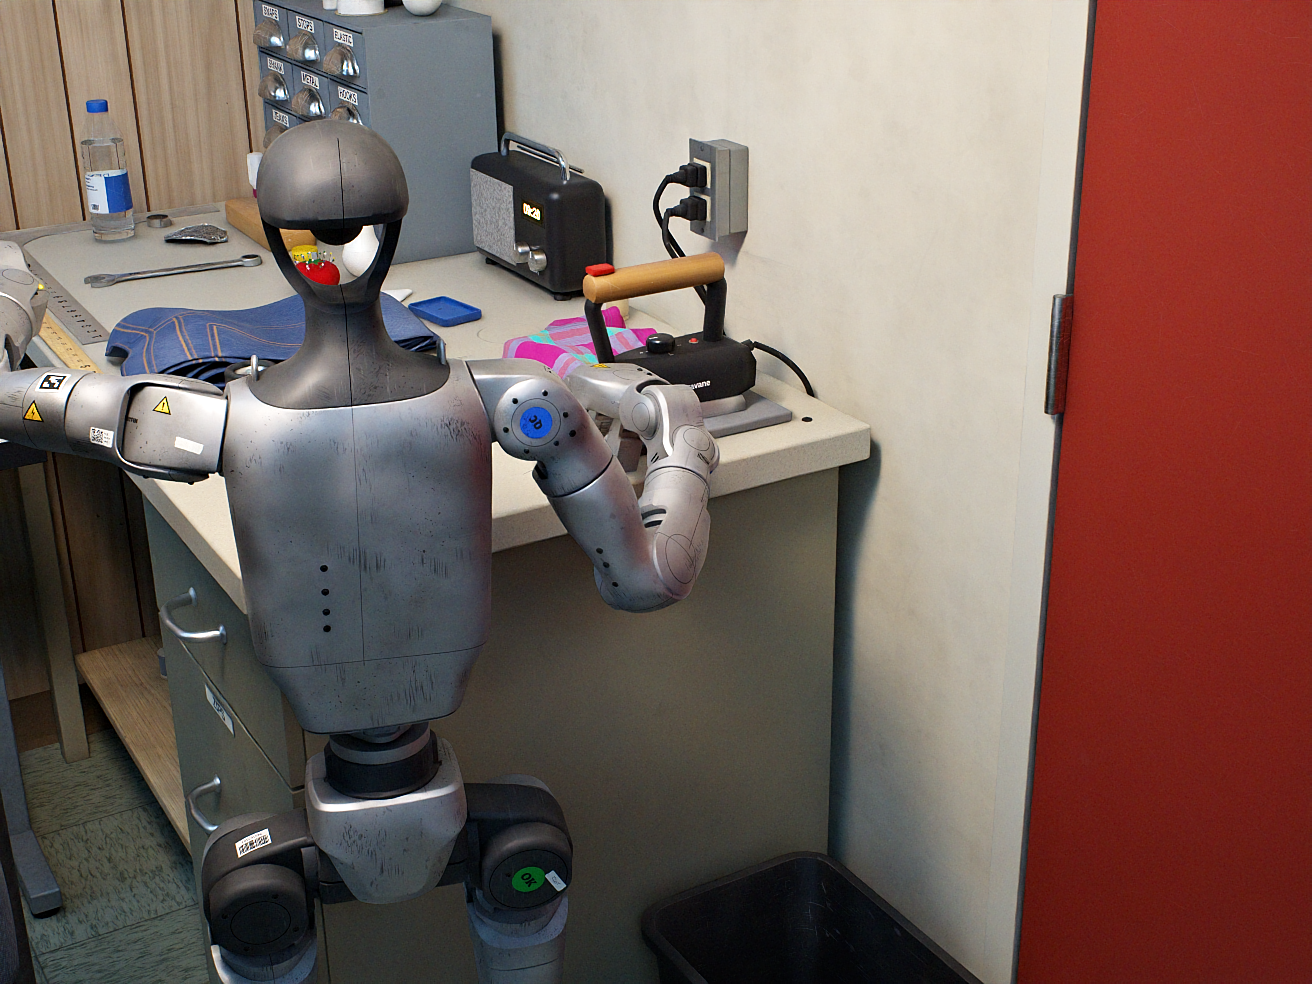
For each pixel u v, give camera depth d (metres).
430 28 2.411
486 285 2.400
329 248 2.588
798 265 1.987
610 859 1.949
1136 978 1.742
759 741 2.006
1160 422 1.554
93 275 2.445
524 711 1.820
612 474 1.441
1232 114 1.413
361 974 1.825
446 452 1.357
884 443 1.916
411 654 1.420
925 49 1.719
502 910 1.628
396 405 1.340
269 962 1.567
